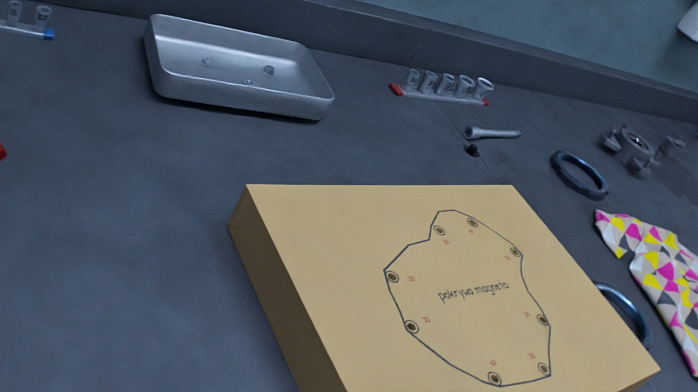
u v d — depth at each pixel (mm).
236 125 647
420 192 590
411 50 939
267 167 610
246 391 397
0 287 383
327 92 709
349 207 527
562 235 730
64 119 545
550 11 1054
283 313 438
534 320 498
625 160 1000
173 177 543
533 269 559
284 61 780
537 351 467
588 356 484
